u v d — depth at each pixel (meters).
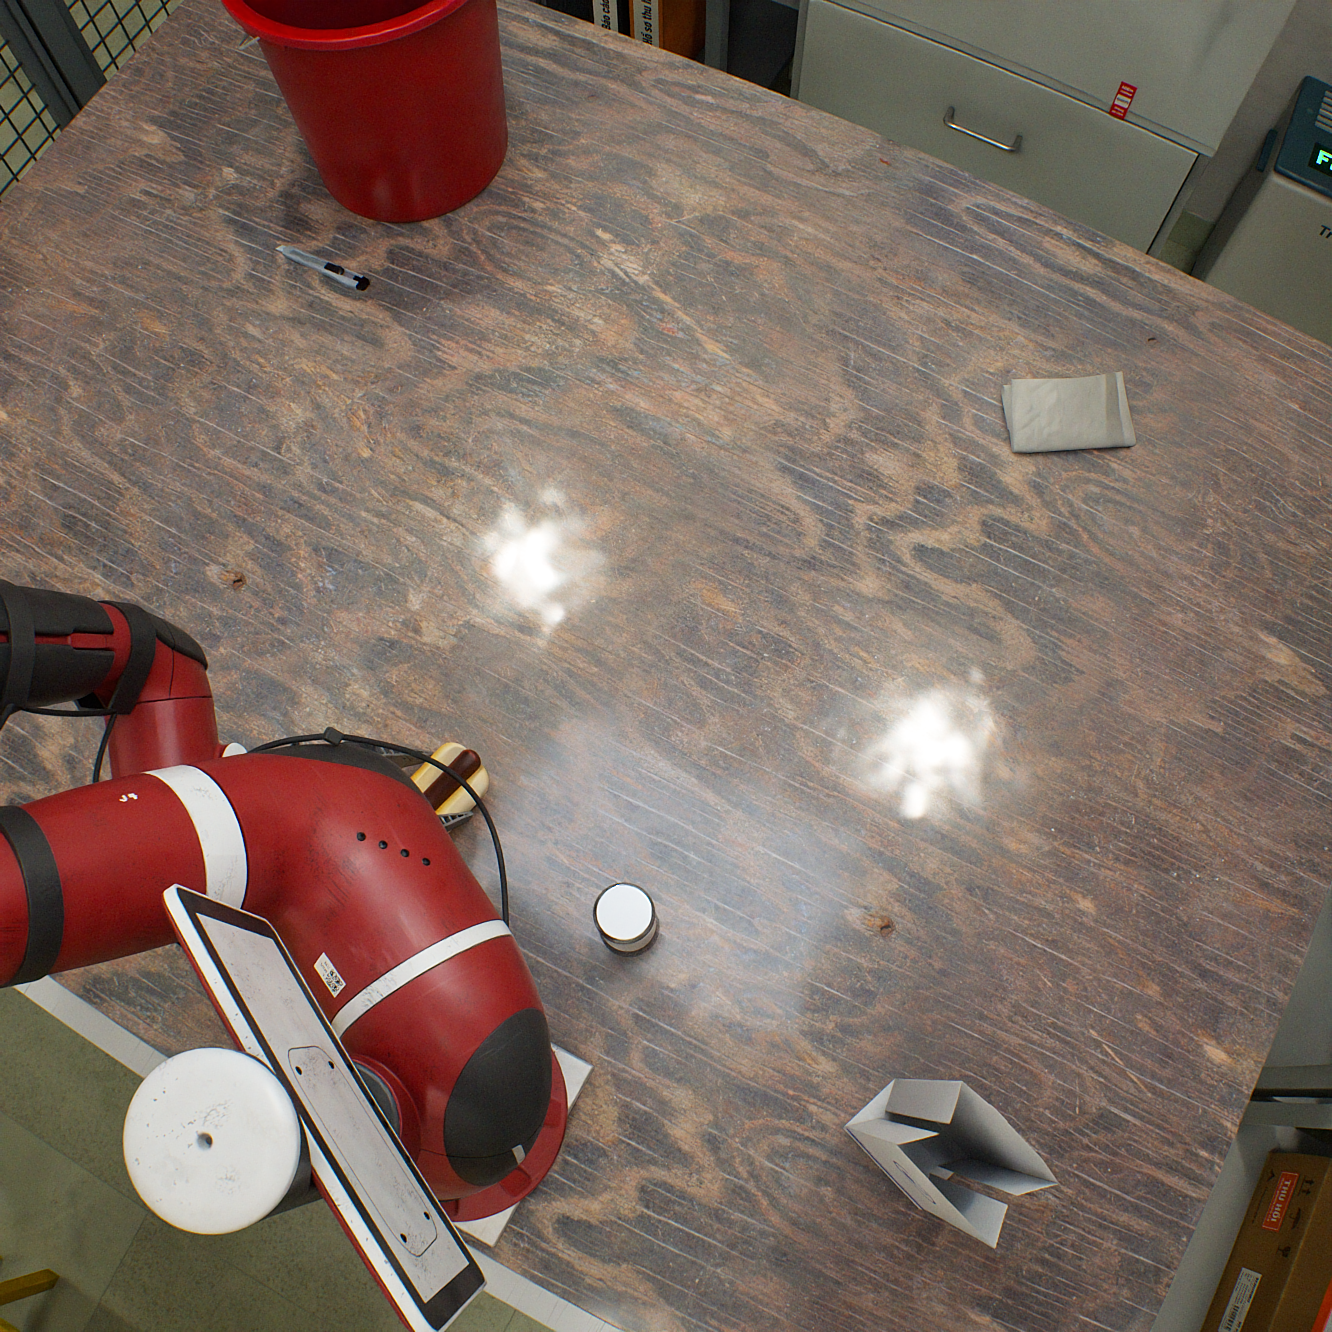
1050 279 1.380
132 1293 1.787
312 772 0.779
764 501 1.284
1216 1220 1.696
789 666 1.228
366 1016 0.740
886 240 1.392
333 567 1.257
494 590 1.250
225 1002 0.565
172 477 1.289
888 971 1.136
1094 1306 1.037
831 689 1.221
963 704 1.218
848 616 1.245
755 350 1.341
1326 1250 1.499
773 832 1.176
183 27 1.506
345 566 1.257
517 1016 0.759
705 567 1.260
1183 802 1.188
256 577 1.253
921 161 1.432
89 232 1.396
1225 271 2.020
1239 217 1.939
